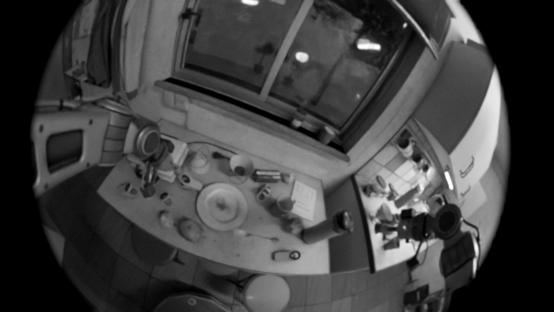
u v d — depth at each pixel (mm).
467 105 149
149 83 554
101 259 309
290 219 557
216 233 446
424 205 595
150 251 426
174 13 340
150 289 436
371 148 679
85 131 52
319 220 659
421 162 561
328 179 888
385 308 646
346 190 838
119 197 331
